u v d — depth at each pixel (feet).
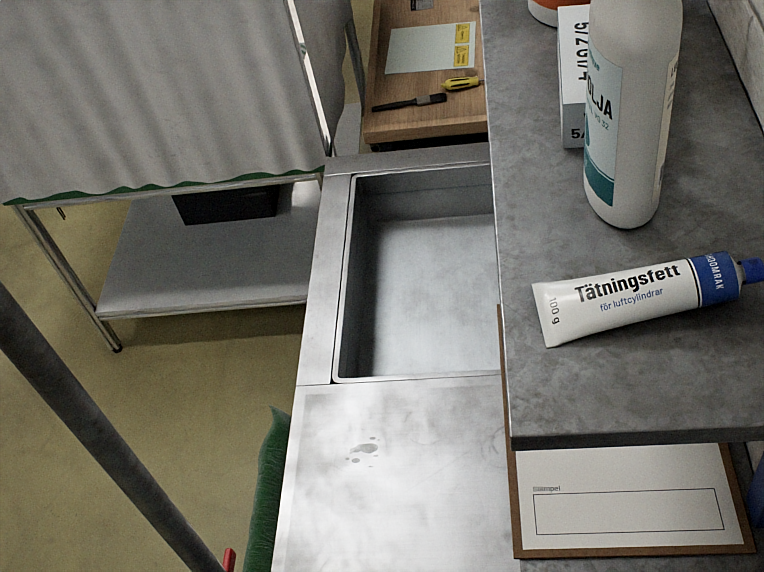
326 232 6.099
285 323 9.395
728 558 2.554
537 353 1.987
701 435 1.811
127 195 7.614
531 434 1.845
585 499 2.741
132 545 7.838
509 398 1.915
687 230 2.172
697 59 2.649
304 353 5.371
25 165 7.209
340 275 5.786
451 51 7.519
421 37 7.751
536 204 2.326
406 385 5.077
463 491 4.547
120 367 9.345
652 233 2.185
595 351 1.965
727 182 2.266
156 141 6.966
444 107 6.988
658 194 2.174
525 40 2.872
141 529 7.937
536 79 2.713
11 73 6.505
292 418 5.047
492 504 4.470
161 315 8.945
